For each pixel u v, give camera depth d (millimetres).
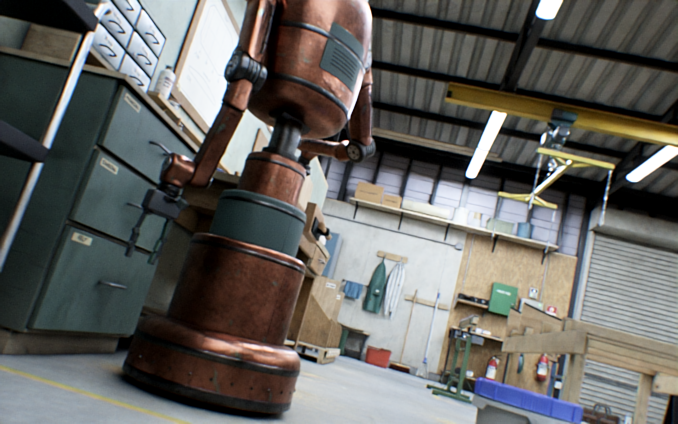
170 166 1626
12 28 1803
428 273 9131
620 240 8953
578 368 2319
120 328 2060
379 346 8934
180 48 2883
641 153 7466
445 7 6495
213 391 1531
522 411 1595
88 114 1686
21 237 1614
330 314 5231
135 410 1313
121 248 1929
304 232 2492
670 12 5676
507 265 9052
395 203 9144
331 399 2578
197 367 1536
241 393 1557
